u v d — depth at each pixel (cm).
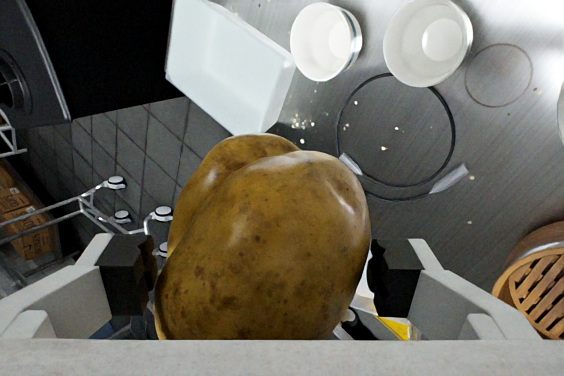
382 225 47.3
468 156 37.7
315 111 47.0
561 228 32.6
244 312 8.8
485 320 8.2
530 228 36.6
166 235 257.8
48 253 378.4
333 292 9.5
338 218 9.6
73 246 391.9
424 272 9.8
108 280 9.7
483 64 33.8
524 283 37.8
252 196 9.4
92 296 9.5
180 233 12.6
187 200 12.6
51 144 327.0
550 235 32.4
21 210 337.3
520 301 39.0
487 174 37.2
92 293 9.5
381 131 42.5
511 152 35.1
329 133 47.0
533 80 31.9
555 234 32.1
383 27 38.0
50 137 322.3
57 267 371.4
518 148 34.6
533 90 32.2
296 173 9.9
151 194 248.5
